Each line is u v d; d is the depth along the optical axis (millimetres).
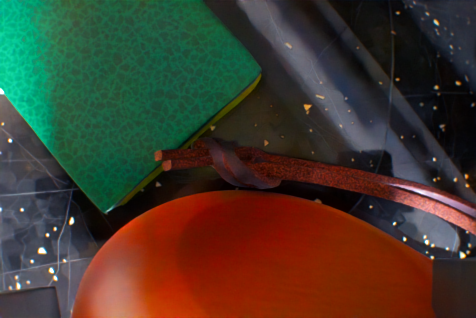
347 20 167
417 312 107
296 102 169
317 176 155
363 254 121
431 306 107
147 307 93
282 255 113
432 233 170
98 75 147
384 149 169
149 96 147
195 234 111
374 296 108
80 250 174
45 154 173
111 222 173
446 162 168
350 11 167
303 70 169
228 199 127
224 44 146
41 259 175
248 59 146
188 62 146
